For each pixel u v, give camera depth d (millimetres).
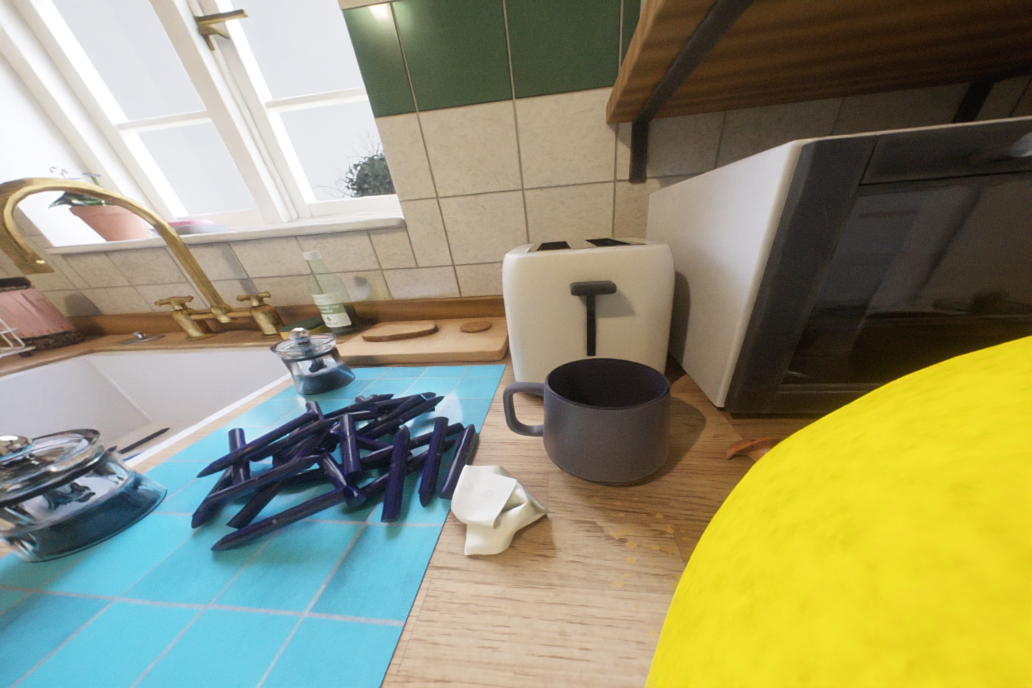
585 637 143
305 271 676
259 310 629
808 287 202
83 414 643
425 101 495
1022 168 160
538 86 472
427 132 517
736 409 261
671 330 386
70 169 730
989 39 309
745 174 217
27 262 414
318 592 169
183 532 211
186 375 656
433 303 658
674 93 384
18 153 661
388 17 446
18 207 659
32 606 173
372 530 202
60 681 141
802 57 316
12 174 652
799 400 251
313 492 237
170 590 175
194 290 730
